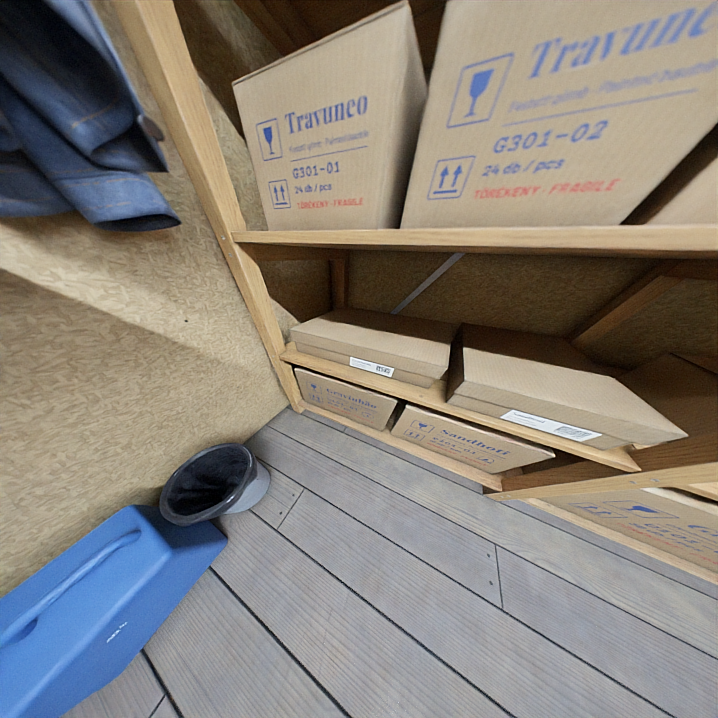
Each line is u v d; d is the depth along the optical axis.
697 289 0.410
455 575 0.456
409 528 0.532
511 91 0.161
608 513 0.428
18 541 0.312
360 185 0.243
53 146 0.179
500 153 0.185
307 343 0.532
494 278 0.554
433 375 0.403
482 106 0.172
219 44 0.282
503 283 0.553
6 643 0.236
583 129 0.158
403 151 0.239
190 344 0.420
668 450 0.274
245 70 0.318
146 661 0.350
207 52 0.276
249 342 0.562
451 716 0.316
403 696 0.330
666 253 0.196
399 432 0.649
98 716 0.308
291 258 0.466
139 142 0.212
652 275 0.409
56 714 0.256
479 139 0.185
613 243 0.154
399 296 0.724
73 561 0.312
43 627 0.258
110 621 0.269
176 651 0.359
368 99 0.192
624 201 0.173
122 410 0.362
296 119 0.226
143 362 0.360
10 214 0.182
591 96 0.148
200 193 0.290
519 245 0.179
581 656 0.368
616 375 0.532
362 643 0.373
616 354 0.552
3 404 0.248
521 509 0.581
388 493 0.608
